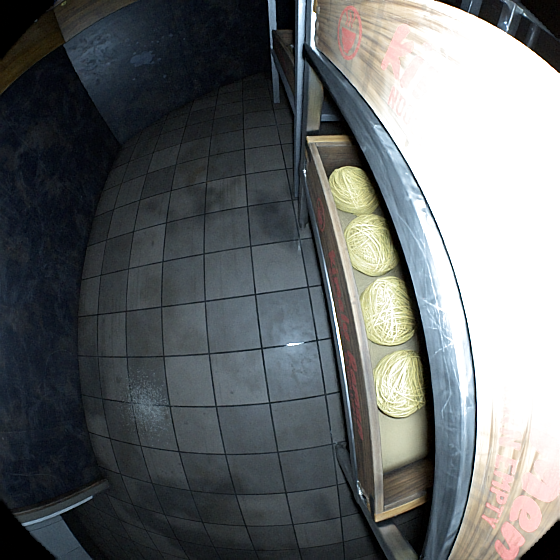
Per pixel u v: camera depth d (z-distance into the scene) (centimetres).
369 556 32.7
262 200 73.1
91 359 56.7
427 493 17.3
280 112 89.9
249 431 52.1
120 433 49.4
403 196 11.3
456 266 8.3
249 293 63.7
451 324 8.7
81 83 42.2
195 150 82.6
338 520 41.3
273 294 63.6
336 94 16.4
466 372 7.8
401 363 26.9
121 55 46.2
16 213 30.3
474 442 6.6
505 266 5.4
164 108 91.1
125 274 66.0
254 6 58.5
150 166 81.4
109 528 30.0
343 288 28.4
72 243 60.8
